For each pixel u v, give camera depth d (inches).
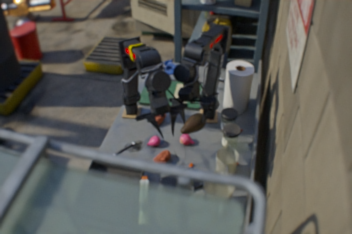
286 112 39.51
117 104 117.84
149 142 53.84
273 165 43.76
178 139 55.58
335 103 19.11
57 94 123.02
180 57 76.28
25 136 19.49
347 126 16.23
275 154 43.64
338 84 18.87
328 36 22.31
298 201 24.87
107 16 177.00
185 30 140.69
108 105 117.48
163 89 36.58
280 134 41.91
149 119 39.26
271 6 85.16
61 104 118.31
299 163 27.29
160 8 129.03
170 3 122.72
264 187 48.88
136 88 53.78
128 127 57.86
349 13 17.29
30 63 129.13
